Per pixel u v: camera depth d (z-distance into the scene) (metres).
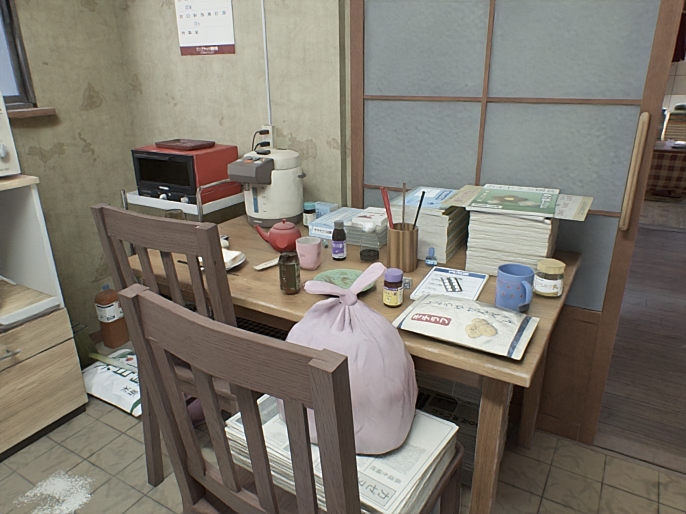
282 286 1.269
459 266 1.437
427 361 1.109
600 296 1.572
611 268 1.518
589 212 1.507
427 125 1.686
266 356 0.632
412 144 1.734
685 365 2.191
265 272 1.418
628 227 1.459
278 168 1.738
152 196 2.026
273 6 1.822
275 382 0.640
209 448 1.759
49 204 2.139
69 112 2.144
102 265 2.407
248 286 1.330
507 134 1.563
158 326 0.758
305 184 1.998
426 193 1.585
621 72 1.362
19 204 1.703
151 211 2.545
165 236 1.159
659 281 3.028
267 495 0.785
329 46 1.758
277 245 1.470
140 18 2.172
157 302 0.743
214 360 0.685
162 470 1.610
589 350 1.639
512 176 1.595
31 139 2.031
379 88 1.732
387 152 1.792
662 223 4.104
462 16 1.523
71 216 2.232
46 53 2.024
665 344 2.355
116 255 1.328
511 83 1.511
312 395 0.608
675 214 4.338
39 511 1.519
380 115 1.761
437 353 1.017
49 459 1.721
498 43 1.495
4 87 1.943
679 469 1.631
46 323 1.736
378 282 1.341
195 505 0.969
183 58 2.118
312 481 0.696
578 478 1.606
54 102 2.084
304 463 0.683
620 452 1.706
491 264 1.366
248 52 1.940
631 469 1.638
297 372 0.616
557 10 1.393
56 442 1.799
